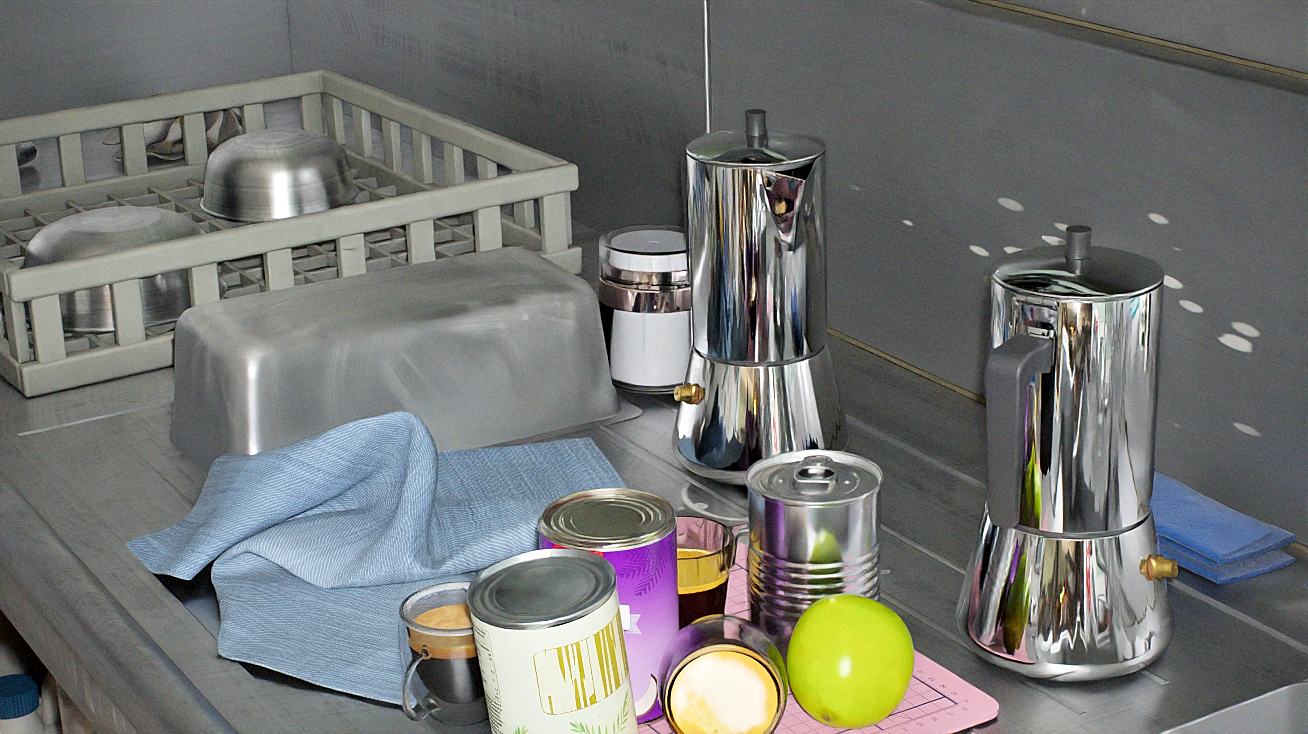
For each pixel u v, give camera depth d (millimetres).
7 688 2156
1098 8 1511
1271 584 1354
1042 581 1236
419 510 1375
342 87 2288
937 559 1411
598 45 2034
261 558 1420
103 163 2397
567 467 1561
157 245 1757
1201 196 1415
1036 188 1551
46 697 2182
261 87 2294
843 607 1187
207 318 1584
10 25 2494
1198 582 1360
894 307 1724
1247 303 1399
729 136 1489
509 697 1112
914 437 1591
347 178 2174
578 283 1637
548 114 2144
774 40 1791
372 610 1359
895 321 1726
